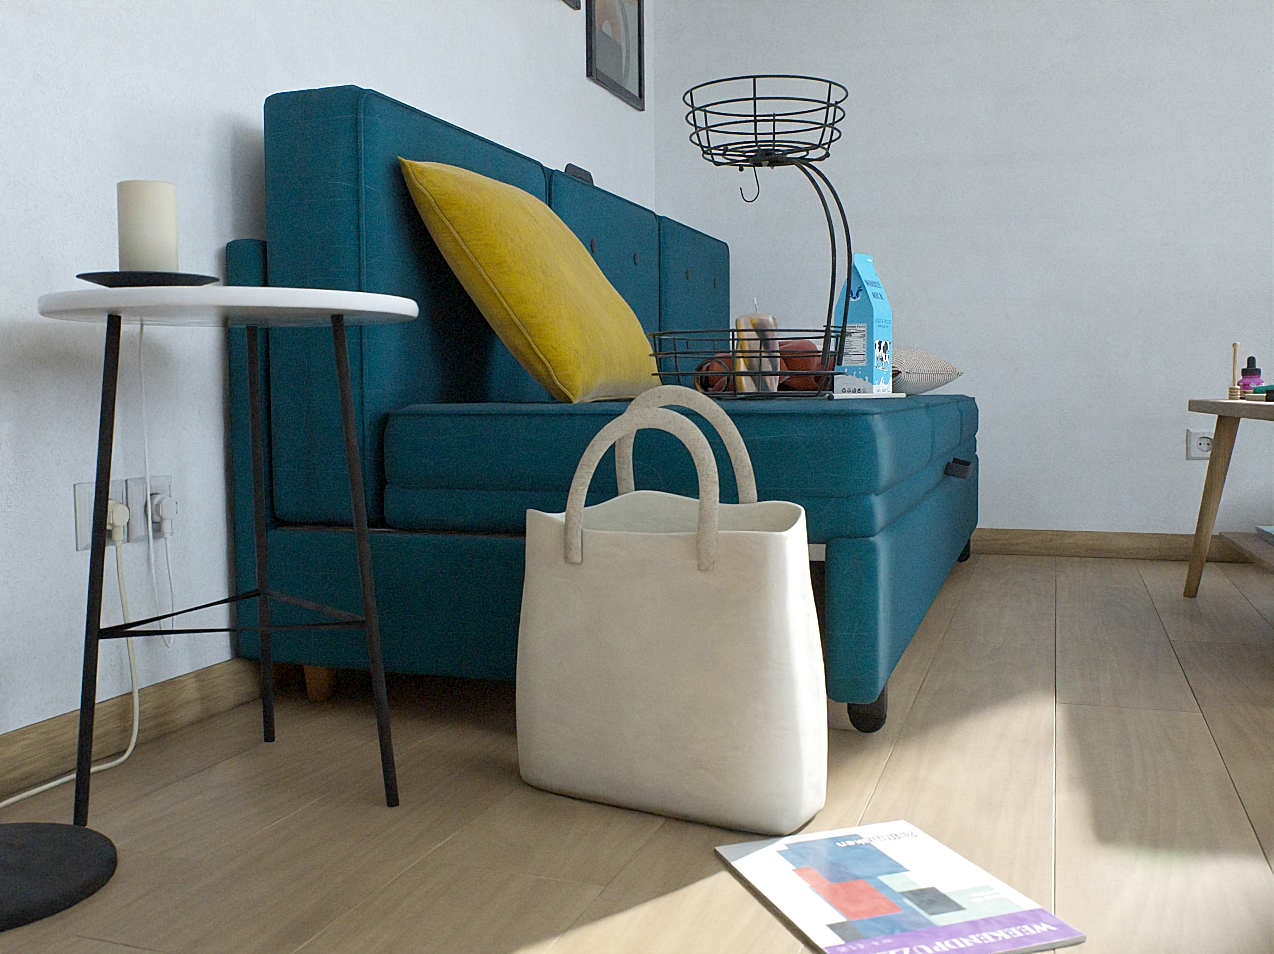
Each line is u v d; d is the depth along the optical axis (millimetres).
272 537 1648
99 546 1226
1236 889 1052
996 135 3138
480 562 1546
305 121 1589
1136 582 2723
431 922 1004
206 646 1651
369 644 1281
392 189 1634
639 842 1181
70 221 1409
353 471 1274
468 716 1646
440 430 1555
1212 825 1208
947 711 1651
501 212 1642
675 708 1225
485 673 1554
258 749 1497
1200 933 968
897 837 1174
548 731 1309
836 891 1049
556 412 1506
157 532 1541
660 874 1102
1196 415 3025
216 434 1665
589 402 1688
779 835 1197
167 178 1563
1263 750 1455
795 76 1506
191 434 1616
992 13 3121
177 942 967
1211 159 2974
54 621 1395
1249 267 2962
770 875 1085
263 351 1648
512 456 1521
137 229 1198
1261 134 2934
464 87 2343
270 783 1366
